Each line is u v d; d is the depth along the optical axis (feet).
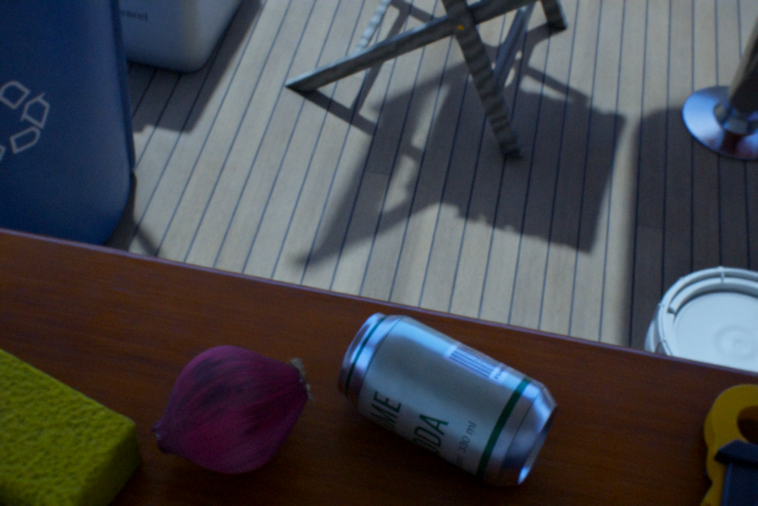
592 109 7.377
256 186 6.709
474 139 7.110
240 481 2.138
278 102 7.214
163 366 2.299
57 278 2.431
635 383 2.351
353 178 6.808
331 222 6.558
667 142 7.214
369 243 6.471
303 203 6.643
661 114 7.391
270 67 7.436
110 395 2.245
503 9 6.338
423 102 7.309
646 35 7.941
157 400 2.245
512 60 7.086
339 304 2.437
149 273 2.458
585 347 2.405
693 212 6.813
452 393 2.056
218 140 6.947
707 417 2.255
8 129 5.135
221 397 1.987
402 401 2.082
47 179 5.526
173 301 2.411
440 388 2.063
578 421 2.279
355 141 7.024
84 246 2.500
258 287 2.452
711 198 6.904
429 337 2.132
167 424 2.044
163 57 7.270
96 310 2.382
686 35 7.973
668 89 7.565
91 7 5.244
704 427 2.256
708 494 2.102
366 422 2.244
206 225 6.477
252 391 2.004
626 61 7.733
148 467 2.144
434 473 2.178
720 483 2.119
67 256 2.474
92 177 5.849
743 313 5.388
